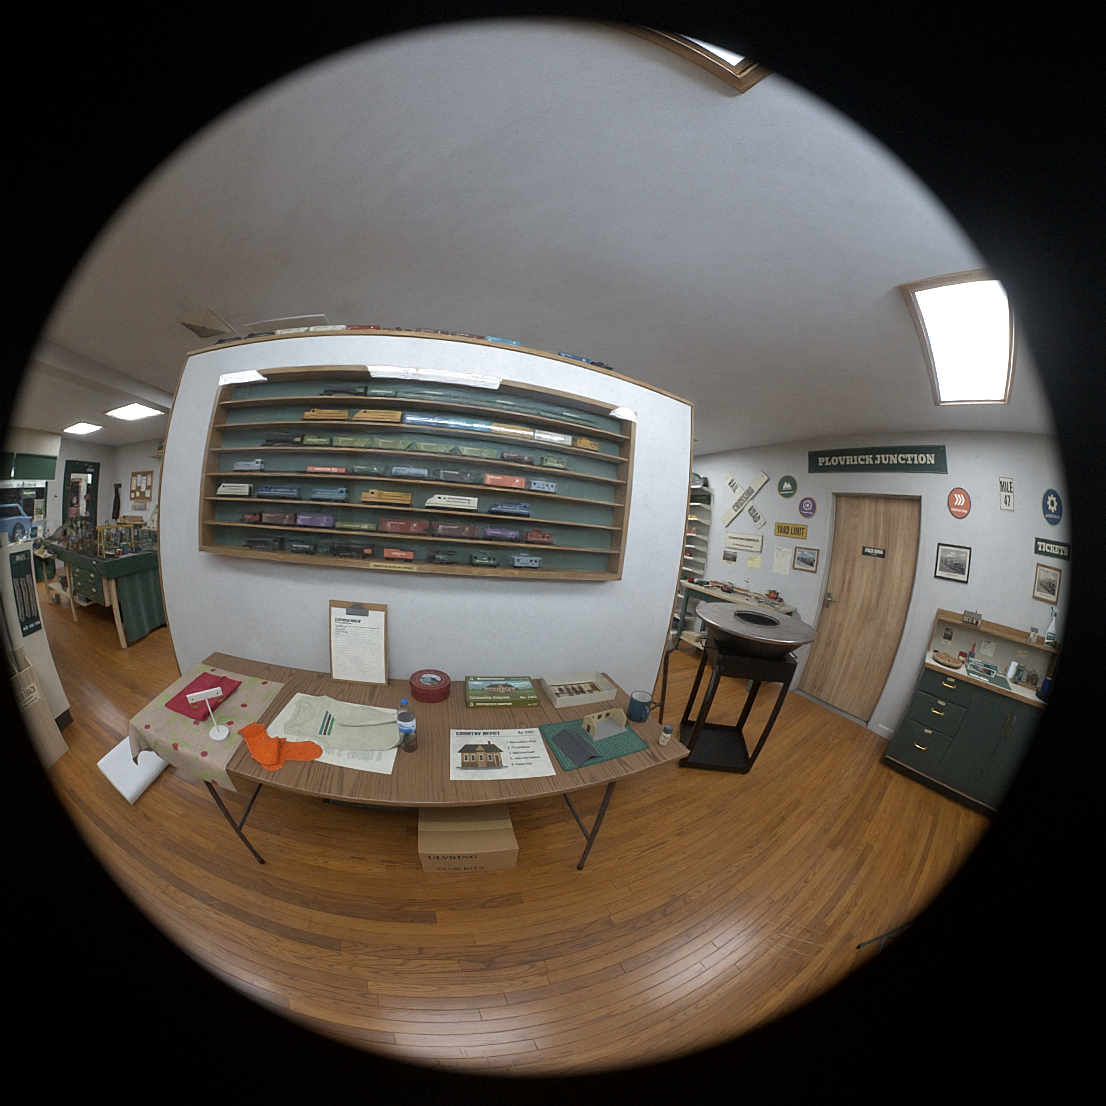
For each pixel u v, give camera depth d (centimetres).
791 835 67.0
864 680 146.4
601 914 53.7
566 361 109.2
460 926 45.9
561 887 68.9
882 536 149.6
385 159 32.4
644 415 123.1
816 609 208.1
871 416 124.6
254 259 56.4
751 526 298.1
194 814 37.5
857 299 48.1
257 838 50.0
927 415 75.1
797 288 65.2
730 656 133.1
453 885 65.3
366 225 63.5
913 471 109.1
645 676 140.9
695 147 22.8
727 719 189.1
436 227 72.9
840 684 170.5
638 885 66.3
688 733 175.0
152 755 42.4
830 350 91.2
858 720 137.2
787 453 246.3
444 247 86.0
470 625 112.5
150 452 261.8
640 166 37.6
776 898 35.2
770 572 268.8
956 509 69.6
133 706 58.4
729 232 54.4
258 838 50.3
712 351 142.4
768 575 271.1
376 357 89.9
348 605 97.9
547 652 123.0
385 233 71.1
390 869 65.7
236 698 61.3
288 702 71.5
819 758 115.6
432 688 94.0
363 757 60.6
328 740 62.1
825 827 60.1
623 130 23.9
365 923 35.7
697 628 368.6
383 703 87.4
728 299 93.3
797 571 235.4
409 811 101.3
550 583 119.5
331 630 94.6
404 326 151.1
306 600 93.4
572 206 62.1
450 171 44.2
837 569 196.6
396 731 74.7
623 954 32.7
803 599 224.9
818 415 165.7
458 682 110.8
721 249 64.8
